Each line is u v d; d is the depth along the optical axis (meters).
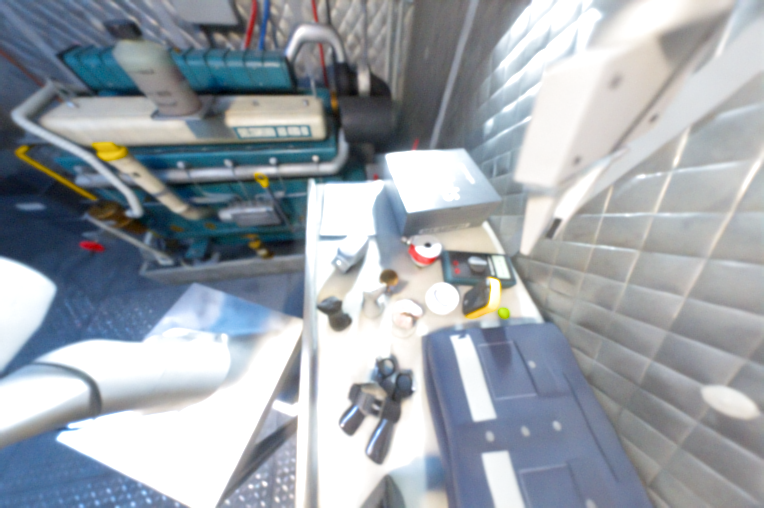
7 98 0.861
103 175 0.678
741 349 0.183
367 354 0.326
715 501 0.206
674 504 0.236
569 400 0.249
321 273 0.398
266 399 0.410
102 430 0.372
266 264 1.186
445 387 0.252
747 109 0.167
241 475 0.392
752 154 0.168
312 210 0.459
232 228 1.040
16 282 0.182
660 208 0.223
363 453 0.262
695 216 0.200
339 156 0.785
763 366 0.173
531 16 0.341
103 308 1.151
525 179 0.156
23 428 0.184
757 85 0.162
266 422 0.924
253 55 0.683
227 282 1.275
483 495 0.202
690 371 0.214
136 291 1.213
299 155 0.755
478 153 0.522
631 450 0.273
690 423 0.218
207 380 0.388
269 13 0.772
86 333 1.076
